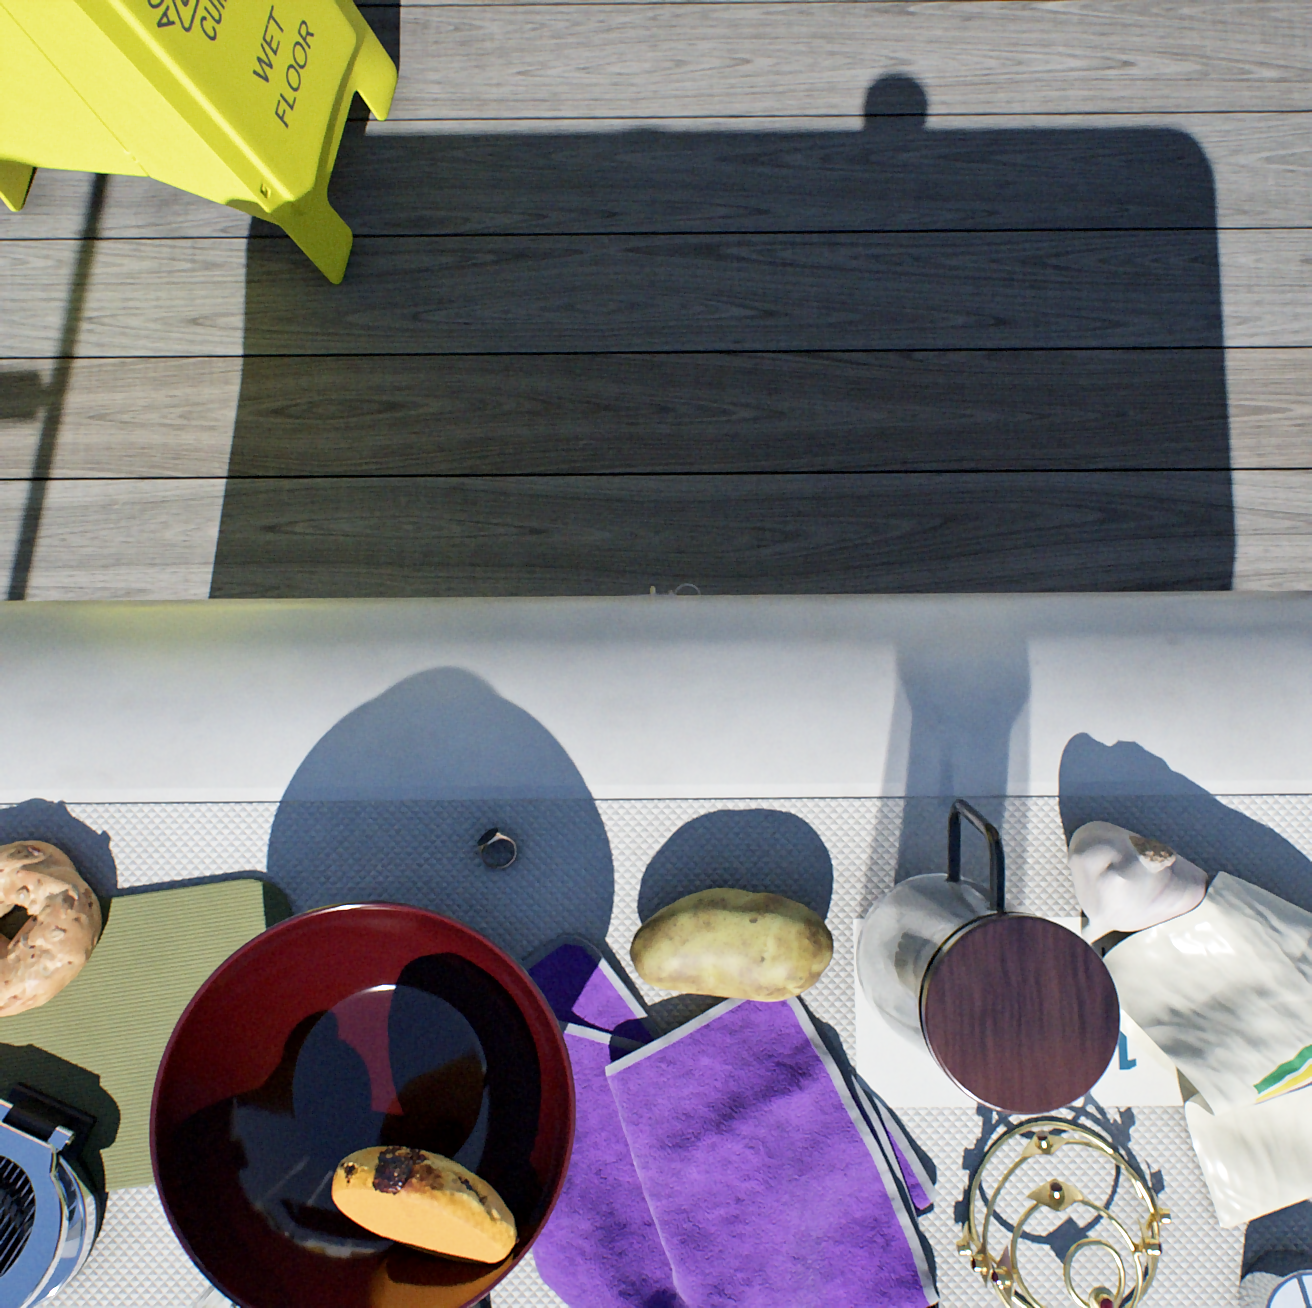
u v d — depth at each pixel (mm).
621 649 632
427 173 1278
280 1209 520
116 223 1273
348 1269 510
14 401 1254
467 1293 487
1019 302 1260
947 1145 573
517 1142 529
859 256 1266
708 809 590
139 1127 571
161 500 1242
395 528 1238
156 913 582
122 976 579
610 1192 564
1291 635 636
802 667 620
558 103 1285
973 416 1247
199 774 595
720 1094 561
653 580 1231
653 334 1258
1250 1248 567
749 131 1281
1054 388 1250
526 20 1295
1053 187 1273
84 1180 561
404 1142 547
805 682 612
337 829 590
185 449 1247
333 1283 503
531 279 1265
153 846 589
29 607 670
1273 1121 569
